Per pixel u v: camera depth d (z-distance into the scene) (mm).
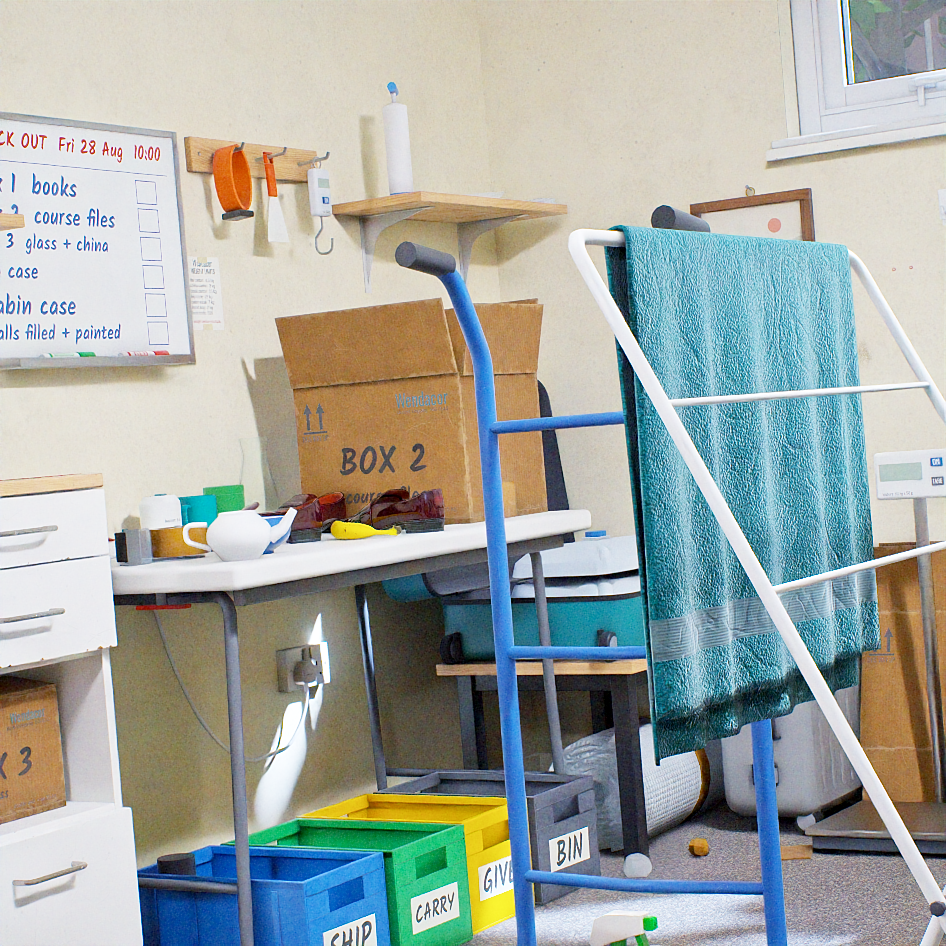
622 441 5062
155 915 3562
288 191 4499
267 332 4410
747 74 4827
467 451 4051
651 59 4954
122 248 4018
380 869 3585
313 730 4468
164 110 4167
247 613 4301
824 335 2087
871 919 3701
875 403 4715
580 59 5054
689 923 3780
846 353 2139
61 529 3285
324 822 3945
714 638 1841
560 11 5075
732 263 1910
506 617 2669
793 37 4838
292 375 4234
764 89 4807
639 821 4338
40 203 3836
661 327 1779
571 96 5074
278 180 4471
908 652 4598
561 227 5112
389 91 4614
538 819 4014
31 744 3329
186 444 4167
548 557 4564
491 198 4748
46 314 3833
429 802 4110
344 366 4162
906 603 4620
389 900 3605
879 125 4638
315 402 4223
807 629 2006
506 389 4187
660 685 1761
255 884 3449
